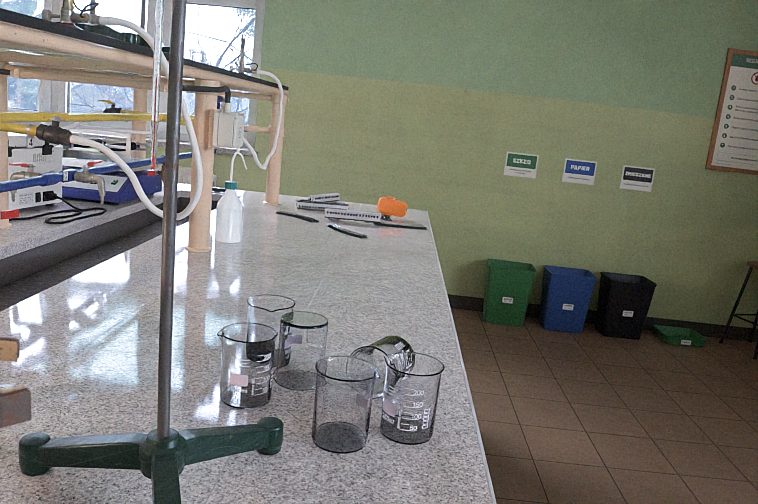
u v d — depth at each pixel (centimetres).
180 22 51.5
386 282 152.6
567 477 237.7
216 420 77.9
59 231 172.3
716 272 430.6
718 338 438.7
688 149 414.3
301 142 426.5
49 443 62.1
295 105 421.6
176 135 53.6
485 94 413.8
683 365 375.7
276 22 410.9
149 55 116.8
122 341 99.1
